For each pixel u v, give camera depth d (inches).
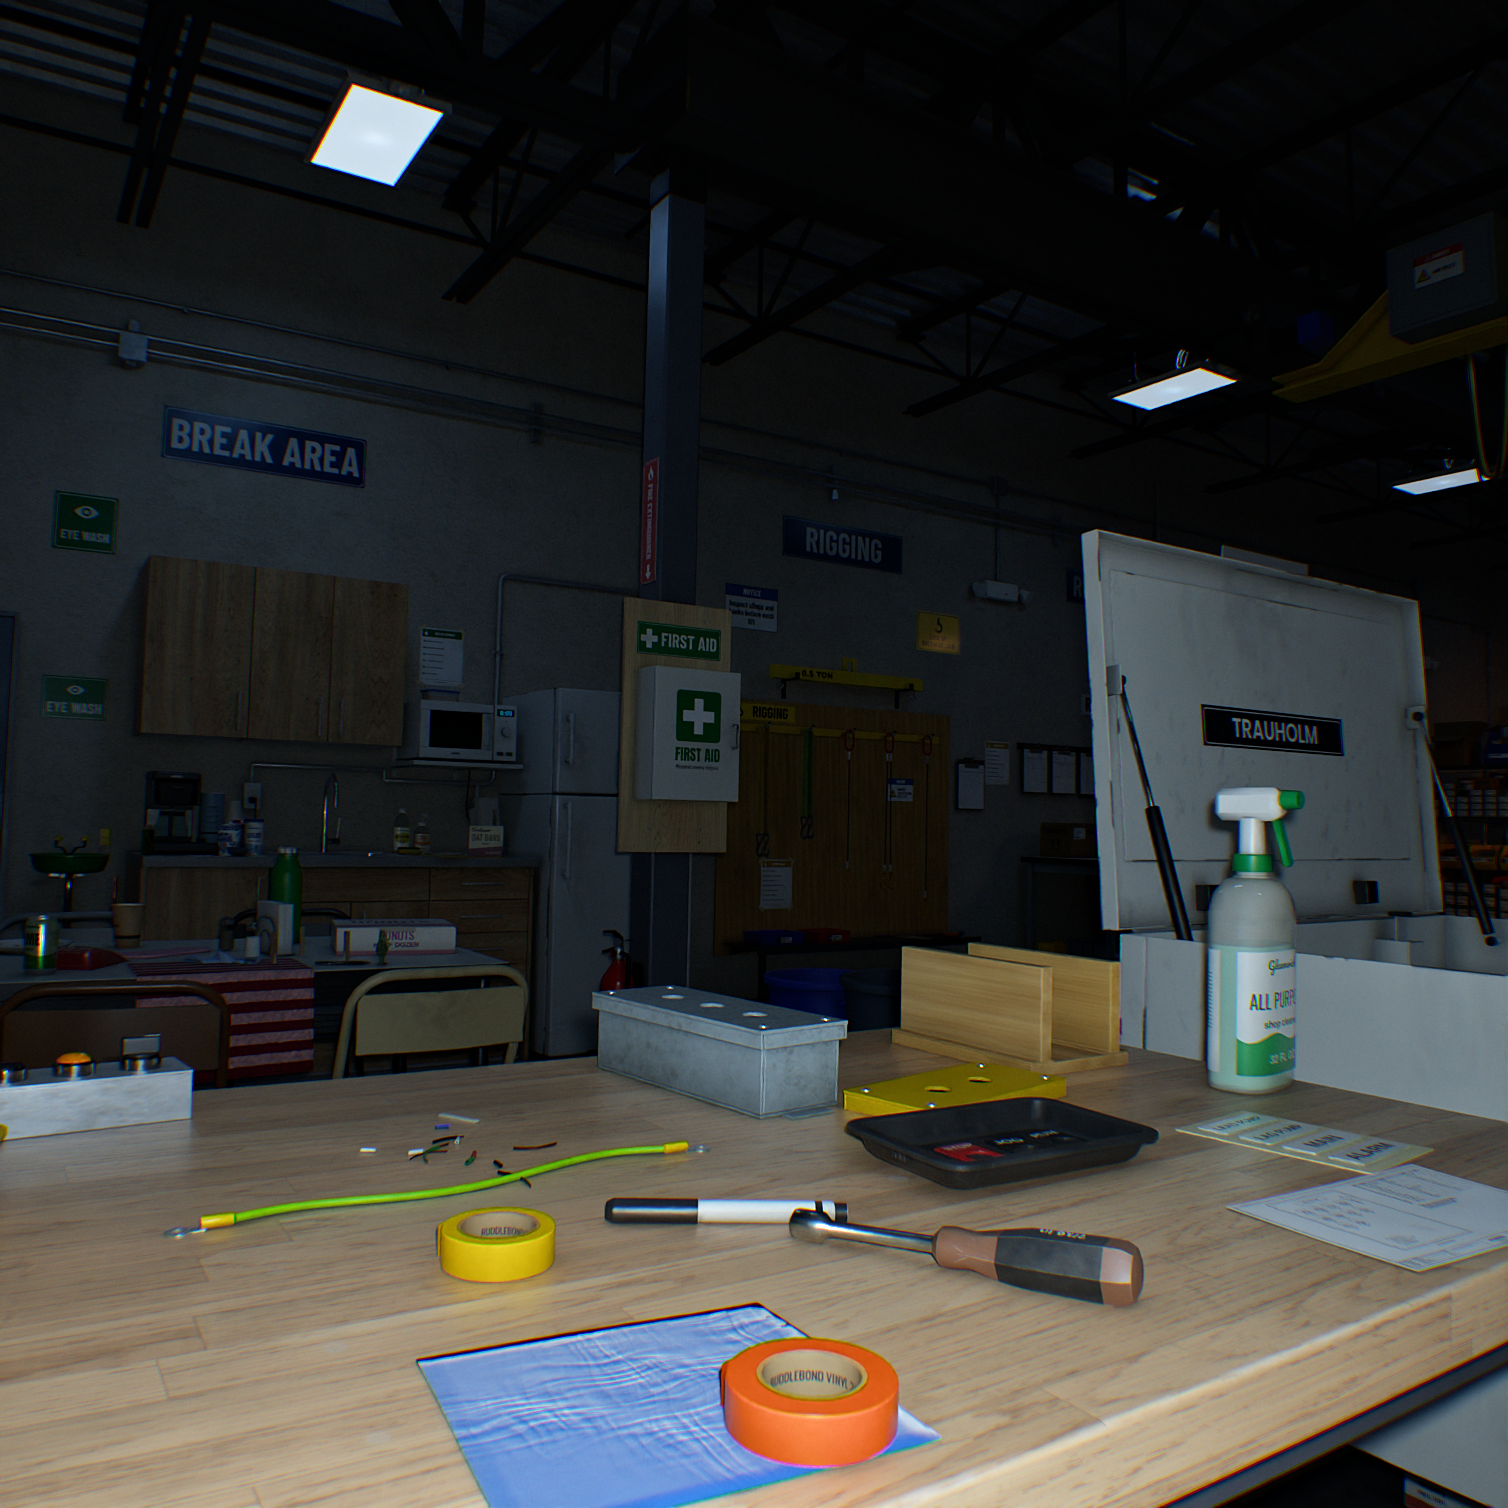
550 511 246.14
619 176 228.38
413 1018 96.79
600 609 251.30
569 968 212.26
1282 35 147.42
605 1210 27.75
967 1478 16.56
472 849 212.84
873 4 171.86
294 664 205.60
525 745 225.50
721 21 148.37
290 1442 16.95
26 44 189.55
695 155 155.38
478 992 100.00
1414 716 79.67
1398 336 192.47
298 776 217.37
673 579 151.16
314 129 215.00
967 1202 28.87
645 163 159.04
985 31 182.39
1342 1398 21.36
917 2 176.15
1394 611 81.31
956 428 307.31
